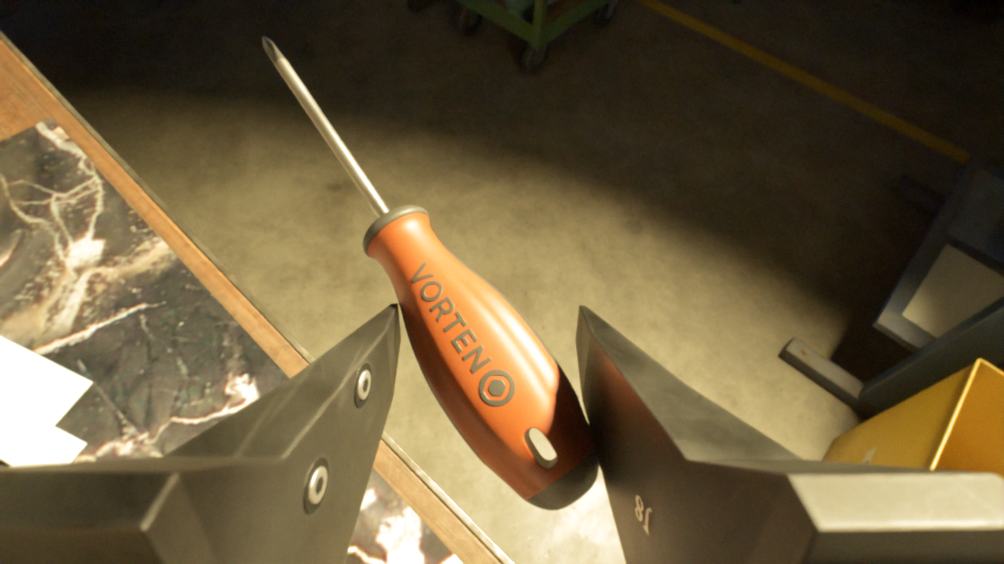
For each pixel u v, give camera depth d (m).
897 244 1.521
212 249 1.410
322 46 1.913
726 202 1.581
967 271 1.199
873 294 1.422
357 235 1.456
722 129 1.759
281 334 0.293
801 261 1.472
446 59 1.900
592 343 0.110
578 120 1.752
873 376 1.289
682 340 1.321
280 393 0.086
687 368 1.280
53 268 0.308
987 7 2.158
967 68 2.019
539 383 0.108
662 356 1.295
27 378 0.267
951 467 1.020
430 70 1.862
